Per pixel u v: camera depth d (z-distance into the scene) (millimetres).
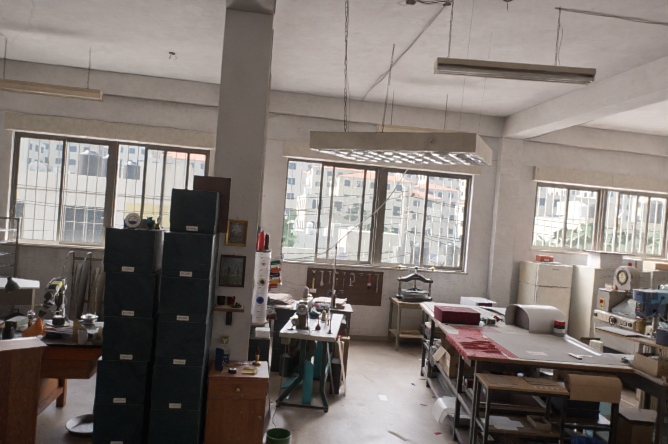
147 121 7361
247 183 3849
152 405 3236
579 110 6186
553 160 8374
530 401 4172
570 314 8429
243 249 3857
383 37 5013
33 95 7114
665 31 4350
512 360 3904
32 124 7036
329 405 5089
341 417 4805
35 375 3300
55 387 4438
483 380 3705
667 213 8848
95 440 3261
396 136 3711
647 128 8078
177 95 7302
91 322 4499
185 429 3267
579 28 4428
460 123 7980
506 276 8147
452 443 4420
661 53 4858
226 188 3762
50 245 7256
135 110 7331
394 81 6537
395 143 3716
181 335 3252
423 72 6055
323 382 4925
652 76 5061
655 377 3898
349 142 3851
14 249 7128
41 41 6019
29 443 3301
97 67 7000
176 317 3245
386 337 8001
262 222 7657
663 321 4380
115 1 4640
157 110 7379
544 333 5029
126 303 3262
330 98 7649
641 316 4286
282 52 5723
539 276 7683
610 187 8456
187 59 6284
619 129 8310
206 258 3259
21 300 5319
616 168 8557
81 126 7136
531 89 6411
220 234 3828
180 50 5944
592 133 8340
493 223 8184
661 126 7866
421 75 6183
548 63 5392
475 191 8175
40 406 4069
